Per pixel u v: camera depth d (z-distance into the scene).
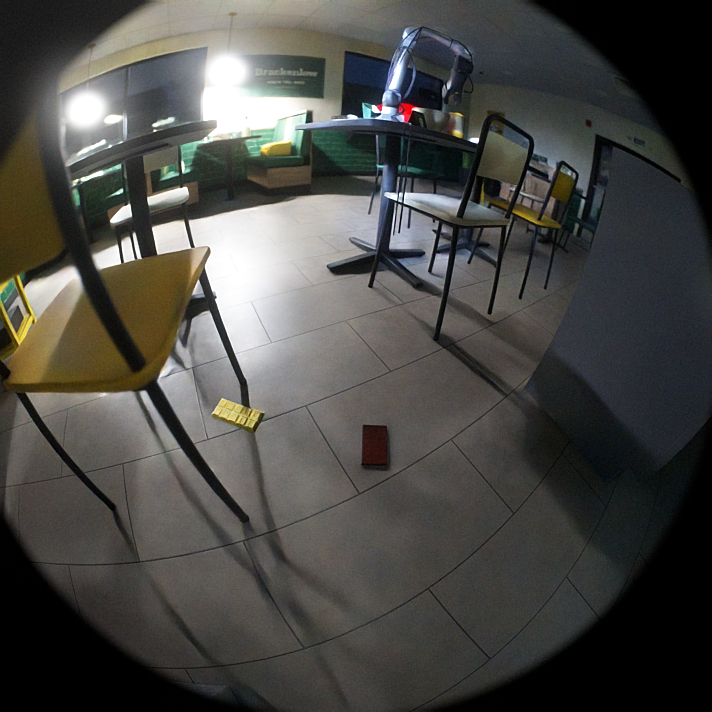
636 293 0.401
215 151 3.066
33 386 0.201
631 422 0.440
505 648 0.214
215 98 2.527
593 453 0.575
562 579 0.320
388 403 0.817
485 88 3.652
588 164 2.668
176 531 0.459
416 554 0.473
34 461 0.422
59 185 0.095
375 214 2.347
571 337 0.646
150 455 0.604
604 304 0.513
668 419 0.304
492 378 0.902
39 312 1.088
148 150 0.583
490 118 0.534
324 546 0.491
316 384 0.862
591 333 0.573
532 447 0.674
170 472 0.580
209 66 2.117
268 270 1.422
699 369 0.206
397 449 0.698
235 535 0.487
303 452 0.681
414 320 1.141
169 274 0.430
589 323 0.575
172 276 0.422
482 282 1.470
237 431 0.711
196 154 2.946
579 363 0.629
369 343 1.019
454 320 1.159
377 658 0.262
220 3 1.035
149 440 0.639
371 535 0.516
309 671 0.230
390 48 2.876
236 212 2.356
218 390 0.814
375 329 1.083
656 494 0.368
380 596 0.394
